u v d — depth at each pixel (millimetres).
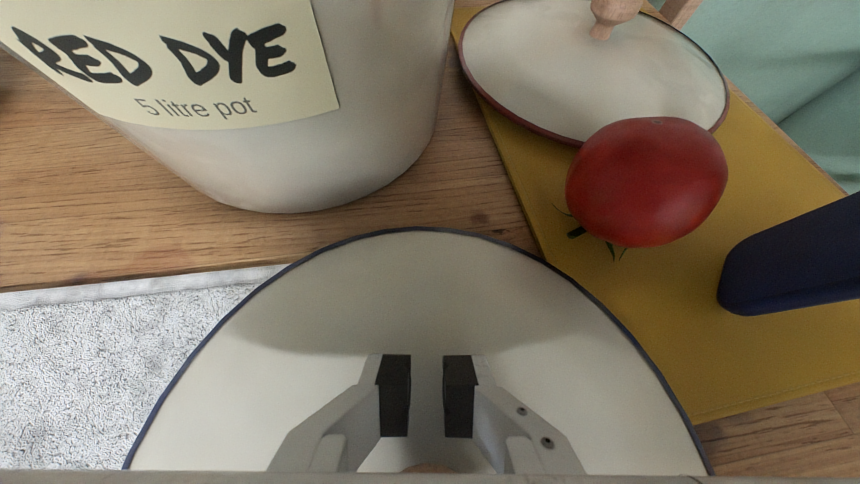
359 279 125
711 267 153
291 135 110
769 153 196
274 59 83
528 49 210
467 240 143
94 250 150
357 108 113
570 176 134
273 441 93
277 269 144
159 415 104
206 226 160
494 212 171
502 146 191
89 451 107
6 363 120
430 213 169
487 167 187
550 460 53
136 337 127
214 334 119
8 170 173
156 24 69
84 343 125
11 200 163
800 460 117
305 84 94
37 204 163
